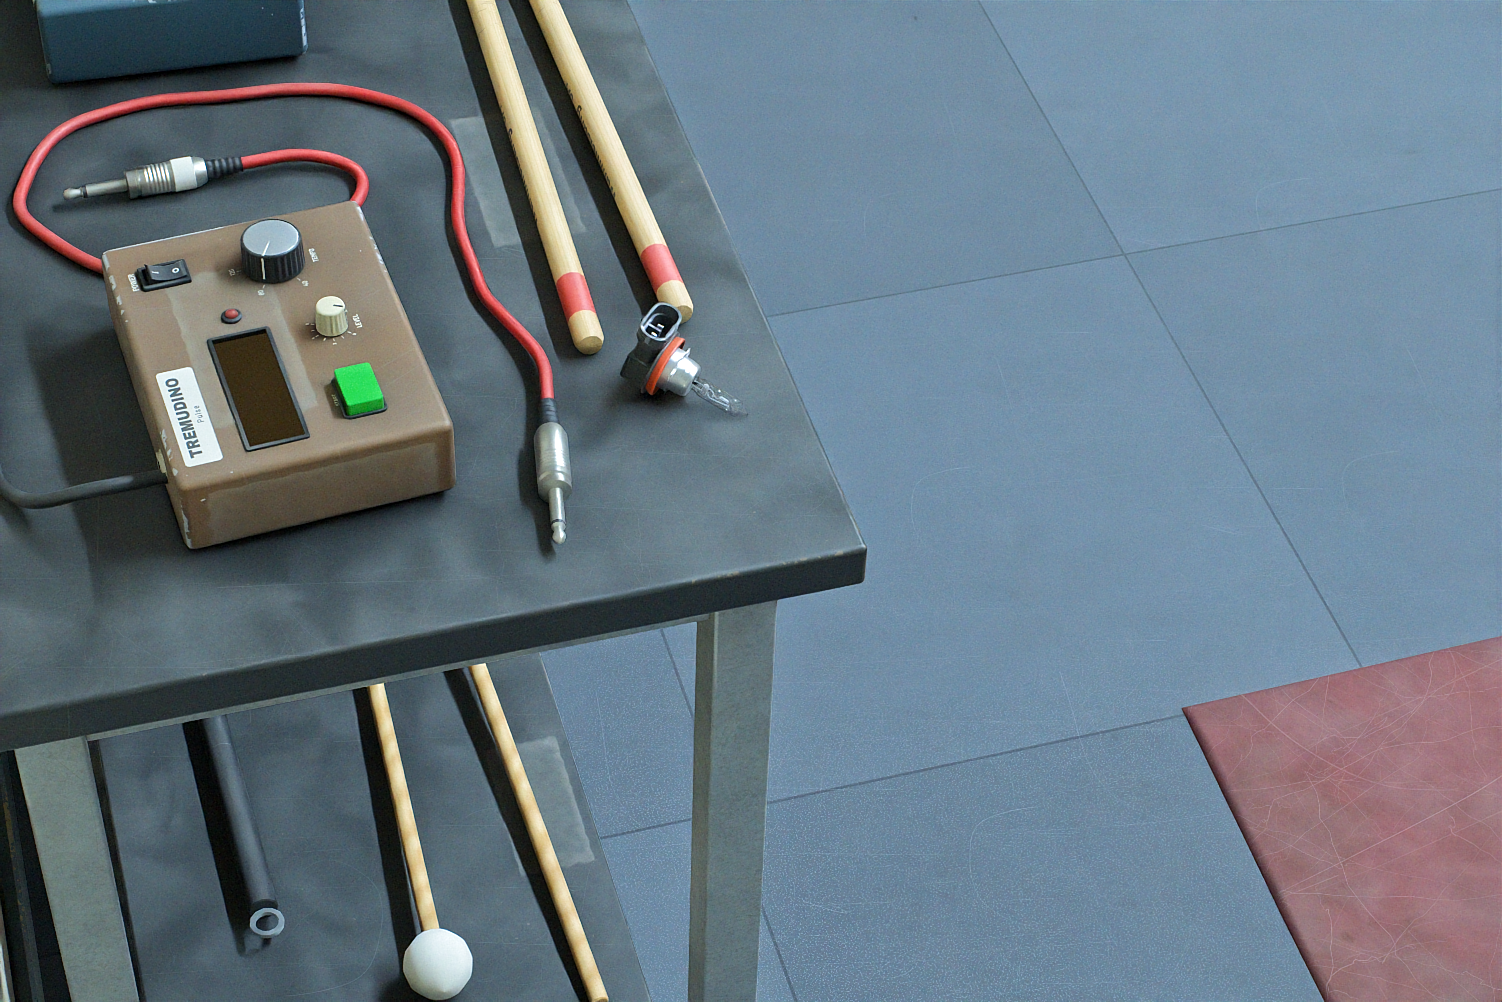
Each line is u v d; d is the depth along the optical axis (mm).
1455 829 2128
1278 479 2381
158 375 1283
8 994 1825
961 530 2329
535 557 1277
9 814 1992
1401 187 2646
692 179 1459
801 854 2100
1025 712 2200
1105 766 2166
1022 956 2044
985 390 2443
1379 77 2758
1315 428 2424
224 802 1778
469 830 1790
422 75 1510
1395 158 2675
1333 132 2698
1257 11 2825
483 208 1438
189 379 1282
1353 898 2081
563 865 1774
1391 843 2117
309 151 1450
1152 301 2527
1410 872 2099
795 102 2703
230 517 1259
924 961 2039
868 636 2248
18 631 1237
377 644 1241
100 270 1392
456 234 1417
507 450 1322
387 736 1816
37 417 1327
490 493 1303
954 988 2024
